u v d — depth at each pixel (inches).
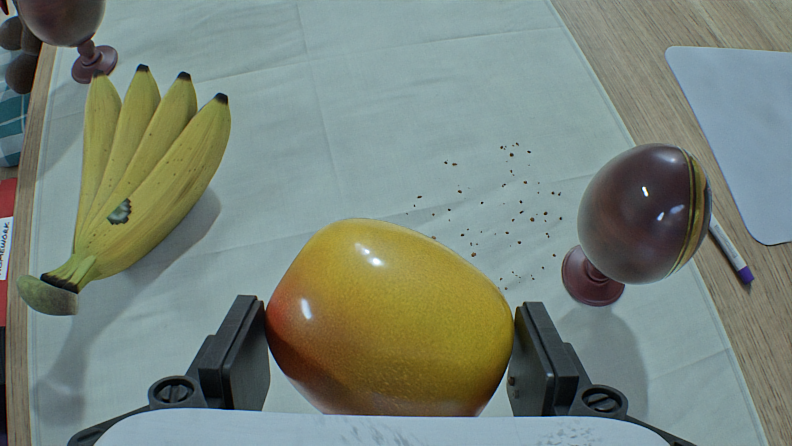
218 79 17.84
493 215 15.84
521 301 14.62
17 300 13.74
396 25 19.43
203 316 13.94
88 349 13.24
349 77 18.09
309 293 5.27
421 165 16.53
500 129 17.35
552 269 15.11
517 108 17.82
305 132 16.91
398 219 15.62
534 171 16.65
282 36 18.92
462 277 5.64
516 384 5.91
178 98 14.40
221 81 17.80
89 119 14.20
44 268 14.23
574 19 20.31
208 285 14.36
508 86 18.27
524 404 5.50
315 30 19.13
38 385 12.61
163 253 14.72
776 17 22.10
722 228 15.74
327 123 17.12
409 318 5.14
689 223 10.32
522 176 16.54
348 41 18.92
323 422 3.33
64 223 14.97
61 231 14.84
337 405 5.32
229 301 14.19
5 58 29.78
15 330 13.31
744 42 20.77
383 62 18.49
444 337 5.18
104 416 12.44
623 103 18.33
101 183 13.76
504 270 15.03
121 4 19.72
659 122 18.04
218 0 19.83
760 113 18.68
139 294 14.10
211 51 18.47
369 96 17.73
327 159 16.47
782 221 16.34
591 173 16.74
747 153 17.64
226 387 4.71
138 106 14.45
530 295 14.71
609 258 11.57
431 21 19.63
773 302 14.93
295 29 19.12
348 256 5.39
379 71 18.28
